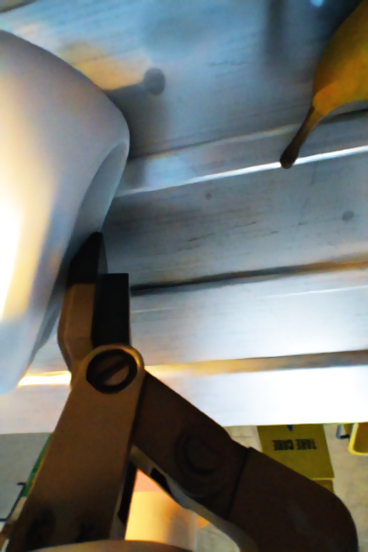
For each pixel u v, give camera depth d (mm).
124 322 65
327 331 110
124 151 63
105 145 50
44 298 63
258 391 128
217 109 71
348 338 111
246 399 132
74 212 51
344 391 124
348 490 2007
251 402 133
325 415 135
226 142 73
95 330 58
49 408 149
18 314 63
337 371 117
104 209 76
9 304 60
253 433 1676
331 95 56
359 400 126
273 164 75
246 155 74
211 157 75
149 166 77
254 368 121
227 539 2815
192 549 267
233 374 123
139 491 285
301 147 67
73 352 55
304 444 945
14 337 67
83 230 65
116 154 59
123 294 72
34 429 163
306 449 934
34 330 69
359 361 114
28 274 56
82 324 54
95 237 76
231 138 73
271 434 990
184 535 265
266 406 134
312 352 117
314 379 121
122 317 67
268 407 134
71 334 52
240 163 75
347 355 115
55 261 57
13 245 51
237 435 1702
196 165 76
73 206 50
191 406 53
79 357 56
